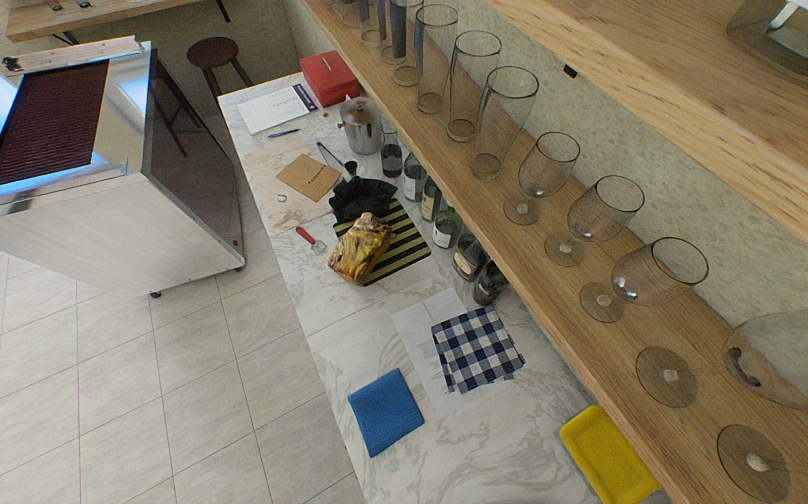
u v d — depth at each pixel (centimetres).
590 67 22.0
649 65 19.0
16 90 134.7
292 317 179.8
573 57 22.8
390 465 70.0
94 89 139.7
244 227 209.8
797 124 16.4
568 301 42.9
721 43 20.1
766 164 16.0
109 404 158.2
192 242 153.2
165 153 134.8
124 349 171.3
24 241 120.4
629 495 60.8
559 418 74.5
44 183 108.9
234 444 149.7
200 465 145.7
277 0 223.5
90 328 177.0
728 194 35.6
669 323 41.4
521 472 69.4
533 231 48.4
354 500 139.4
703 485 33.0
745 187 17.1
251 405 157.9
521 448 71.5
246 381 163.3
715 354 39.5
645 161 42.3
